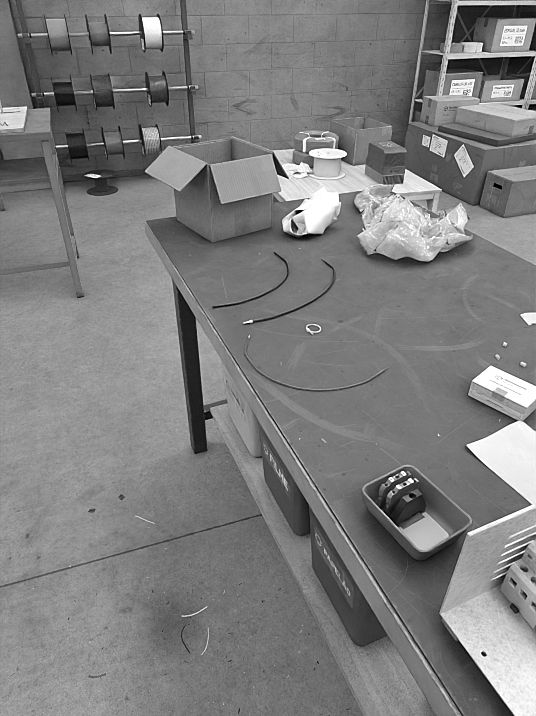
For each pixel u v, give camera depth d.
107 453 1.917
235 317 1.048
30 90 4.127
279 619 1.415
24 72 3.928
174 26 4.205
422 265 1.246
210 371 2.327
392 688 1.094
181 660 1.328
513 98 4.929
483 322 1.035
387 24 4.723
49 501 1.737
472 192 4.076
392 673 1.118
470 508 0.665
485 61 5.214
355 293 1.131
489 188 3.955
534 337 0.991
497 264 1.252
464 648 0.524
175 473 1.839
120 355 2.426
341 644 1.167
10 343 2.505
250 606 1.445
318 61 4.704
